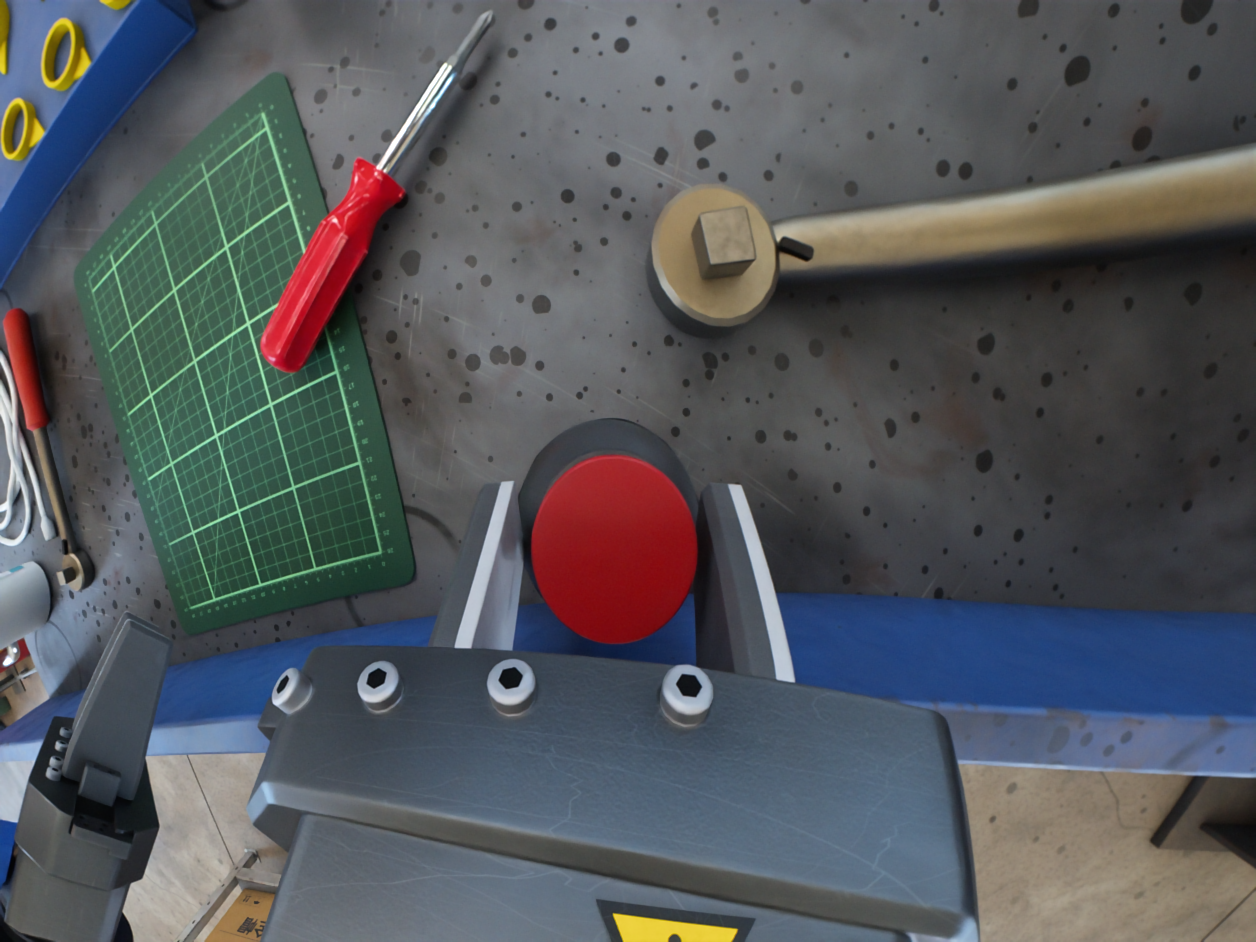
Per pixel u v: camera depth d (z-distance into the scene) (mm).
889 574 134
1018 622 85
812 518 148
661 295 126
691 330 133
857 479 126
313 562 297
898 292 77
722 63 65
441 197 152
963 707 74
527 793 50
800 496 147
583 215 131
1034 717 58
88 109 146
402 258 177
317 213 175
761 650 53
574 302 157
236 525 308
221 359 245
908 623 115
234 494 295
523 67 98
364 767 61
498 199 142
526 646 196
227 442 276
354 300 199
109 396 293
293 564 304
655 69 78
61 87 148
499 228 151
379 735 62
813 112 59
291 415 249
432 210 157
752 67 60
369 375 218
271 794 67
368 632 287
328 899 58
